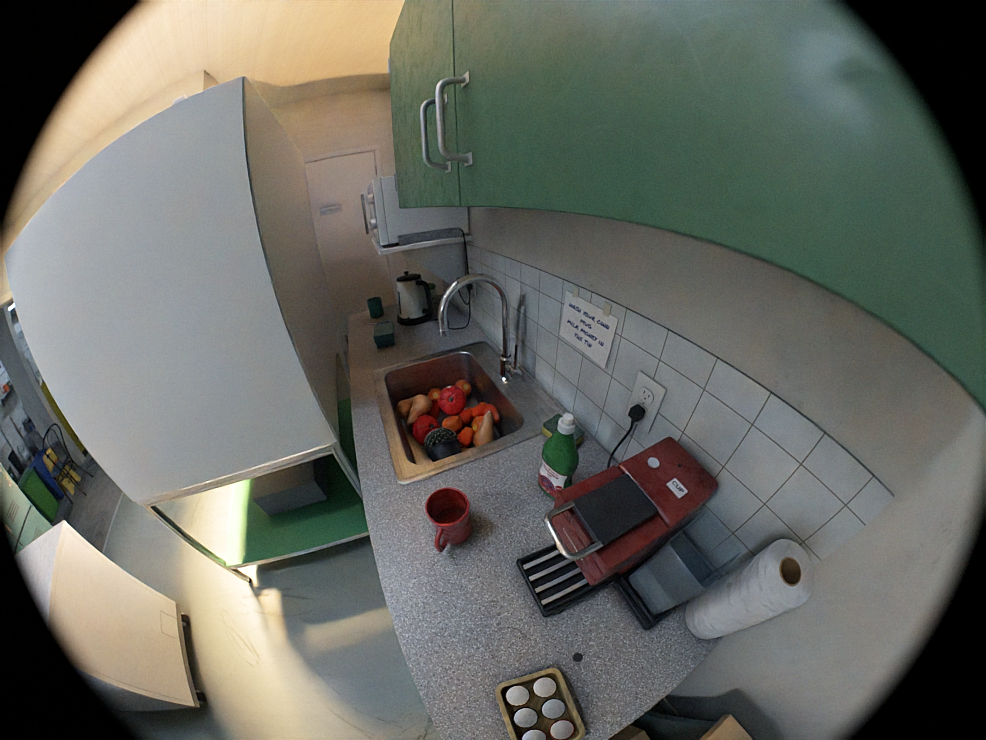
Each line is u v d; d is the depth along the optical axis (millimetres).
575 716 202
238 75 690
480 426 887
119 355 327
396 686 681
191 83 444
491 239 941
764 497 293
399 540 493
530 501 568
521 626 356
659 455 367
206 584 828
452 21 194
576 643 322
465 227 1051
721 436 366
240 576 889
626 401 567
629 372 540
